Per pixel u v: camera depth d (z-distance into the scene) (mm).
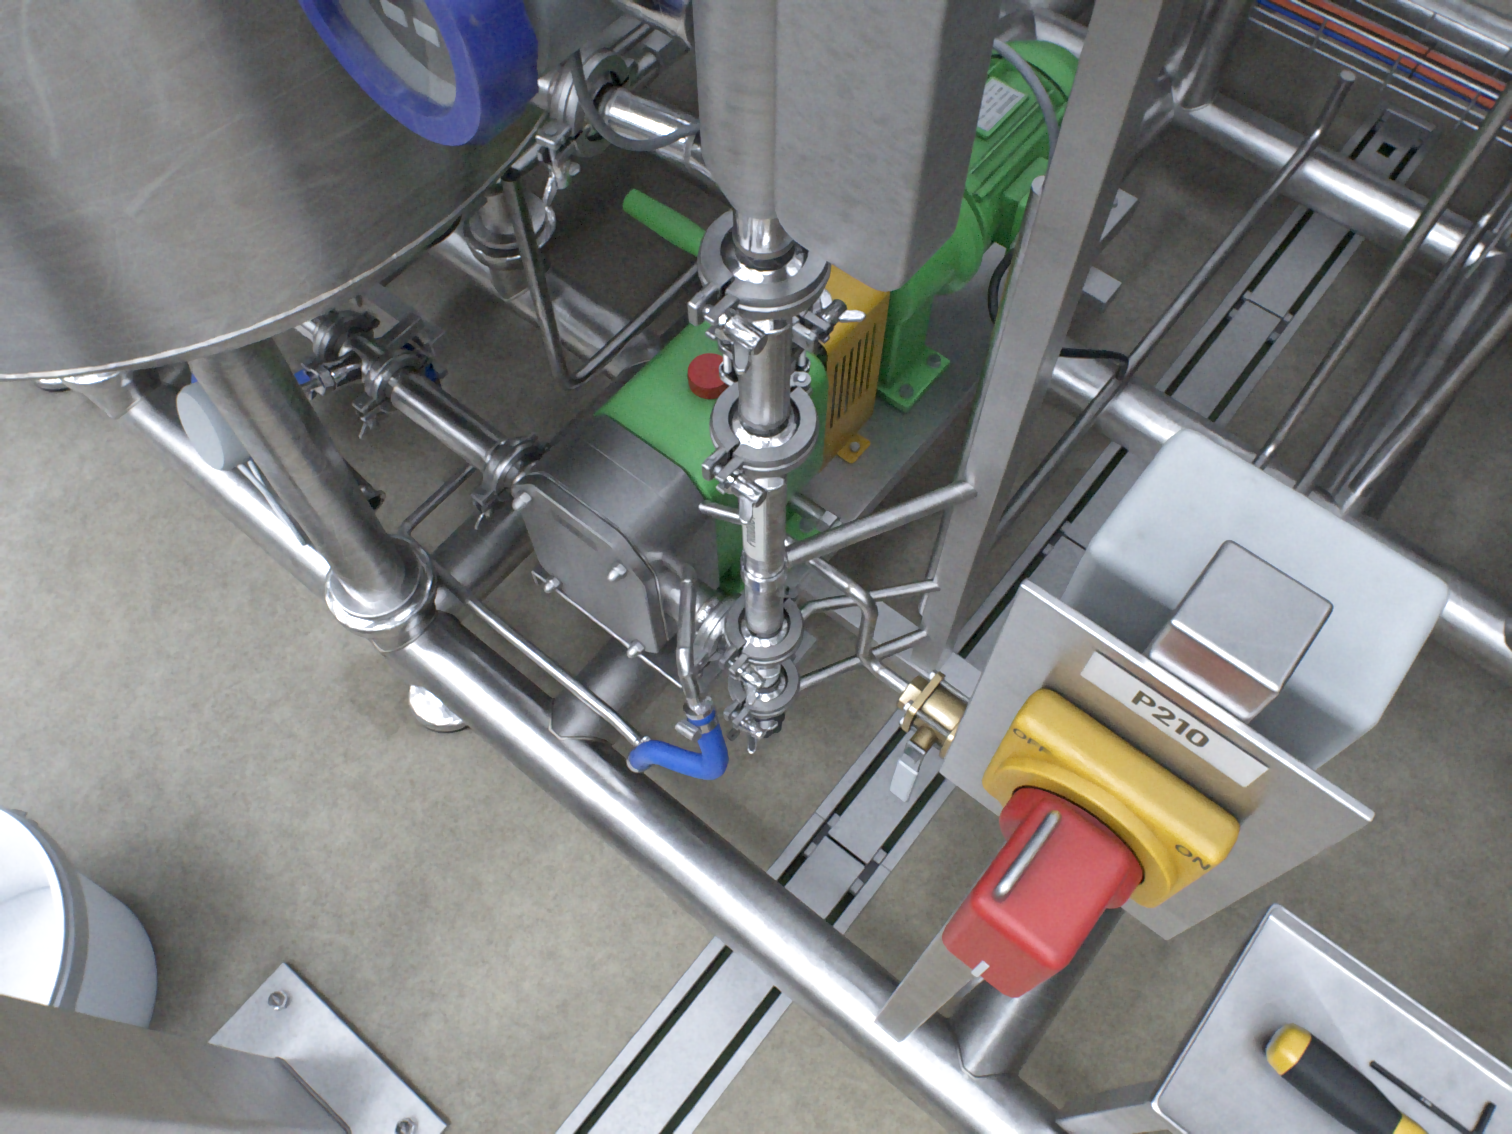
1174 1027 1260
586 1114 1225
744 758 1403
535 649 1173
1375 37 1404
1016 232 1166
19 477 1593
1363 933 1303
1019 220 1151
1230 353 1675
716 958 1311
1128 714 315
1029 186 1155
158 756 1409
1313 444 1602
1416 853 1343
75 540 1547
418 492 1576
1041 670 330
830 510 1221
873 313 1094
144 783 1393
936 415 1275
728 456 678
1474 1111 674
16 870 1282
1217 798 316
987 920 305
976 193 1121
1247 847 324
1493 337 1027
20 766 1403
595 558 980
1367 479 1245
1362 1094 652
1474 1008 1264
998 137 1152
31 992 1278
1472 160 786
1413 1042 692
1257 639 274
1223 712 287
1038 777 331
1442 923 1307
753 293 544
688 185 1829
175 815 1375
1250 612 278
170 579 1519
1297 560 329
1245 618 277
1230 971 697
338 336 1129
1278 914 721
